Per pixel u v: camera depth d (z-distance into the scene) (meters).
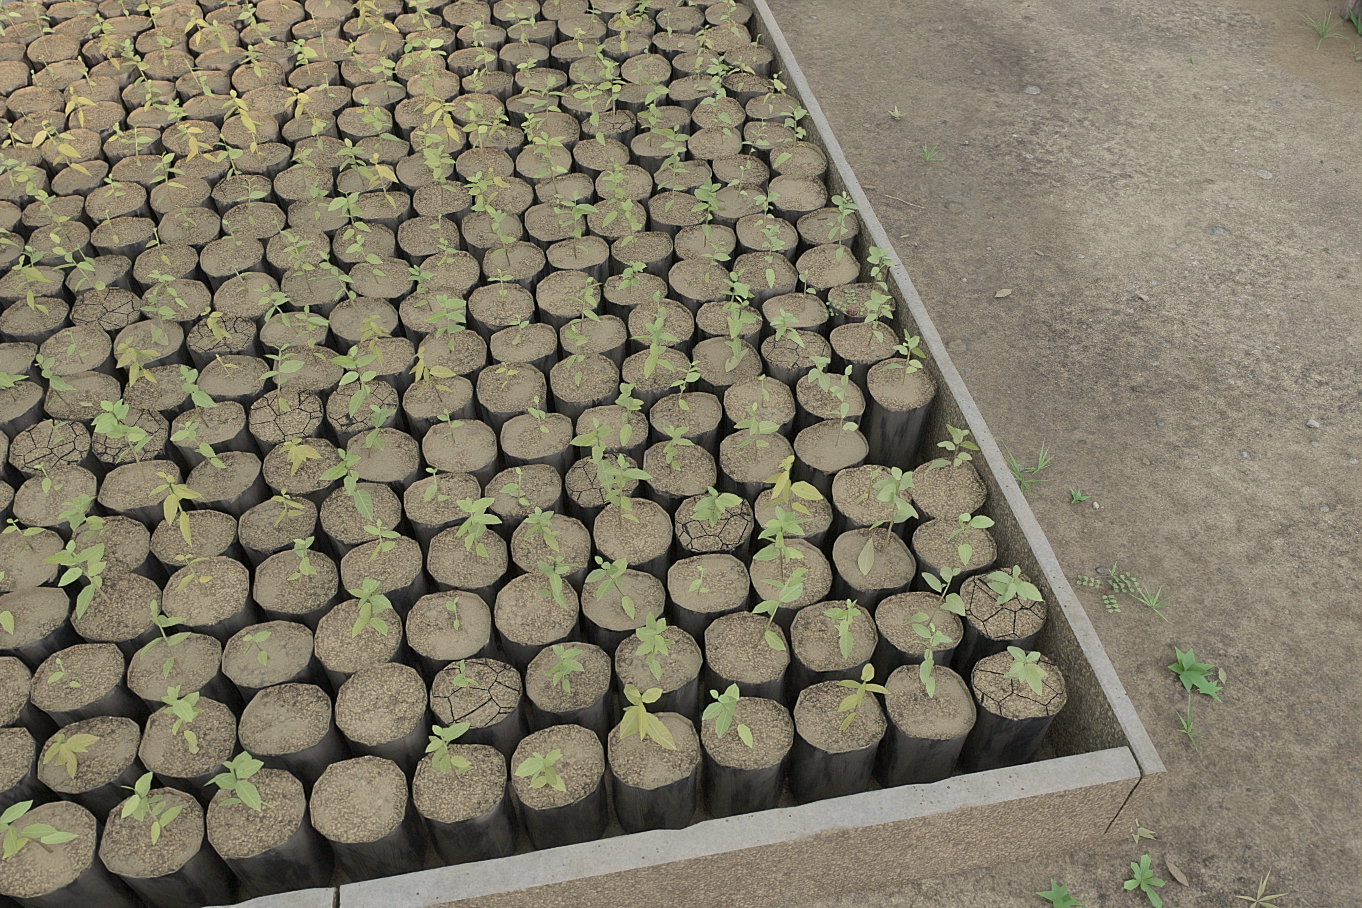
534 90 2.683
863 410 1.946
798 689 1.670
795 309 2.148
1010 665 1.507
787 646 1.622
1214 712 1.759
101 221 2.333
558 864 1.367
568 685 1.547
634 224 2.201
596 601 1.678
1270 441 2.160
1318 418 2.202
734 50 2.818
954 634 1.642
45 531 1.764
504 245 2.185
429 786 1.478
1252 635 1.856
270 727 1.531
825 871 1.490
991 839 1.512
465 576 1.712
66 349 2.058
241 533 1.768
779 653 1.622
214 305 2.150
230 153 2.326
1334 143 2.876
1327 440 2.162
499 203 2.391
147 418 1.935
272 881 1.475
